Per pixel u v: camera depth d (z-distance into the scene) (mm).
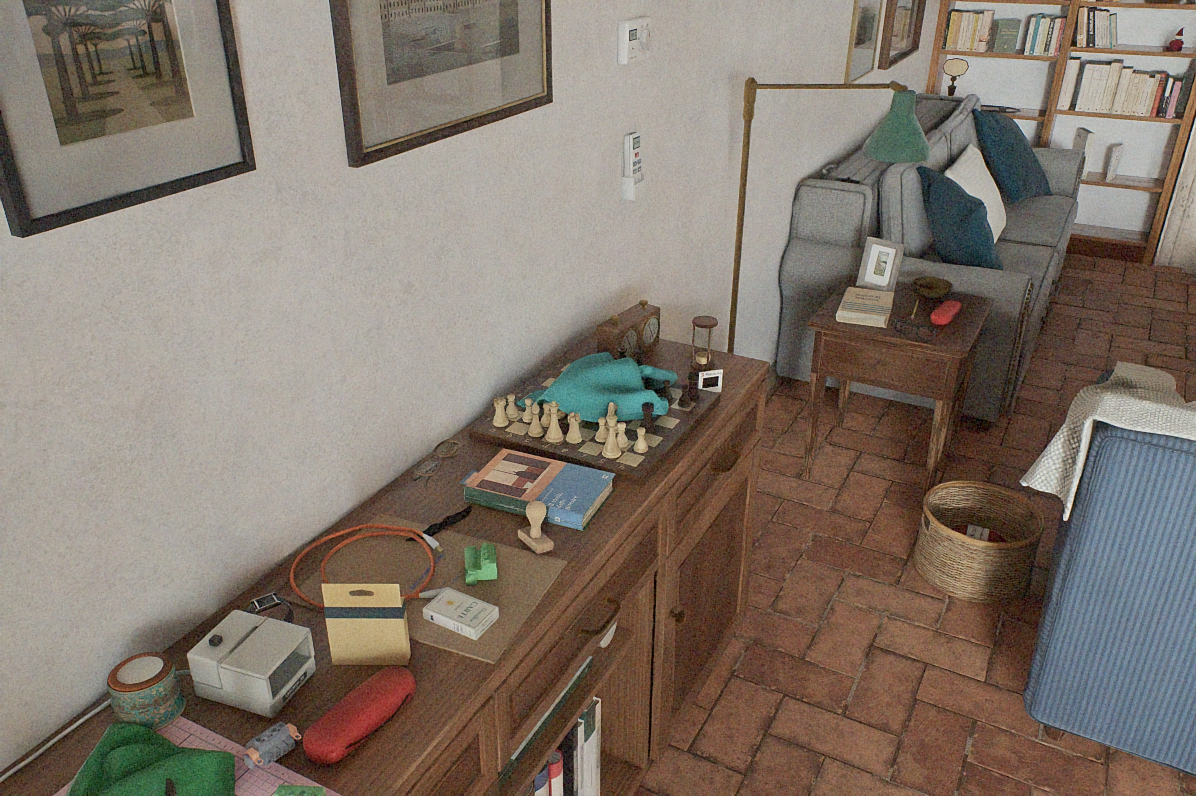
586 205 2133
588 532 1579
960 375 2922
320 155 1395
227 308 1306
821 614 2628
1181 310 4511
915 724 2288
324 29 1351
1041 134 5025
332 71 1380
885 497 3132
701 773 2158
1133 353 4100
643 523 1663
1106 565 1971
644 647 1897
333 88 1389
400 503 1651
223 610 1409
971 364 3208
